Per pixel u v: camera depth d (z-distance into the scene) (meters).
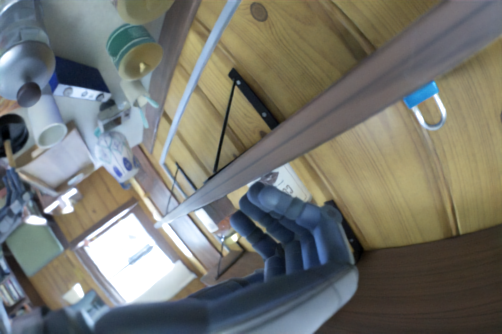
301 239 0.116
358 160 0.303
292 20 0.253
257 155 0.128
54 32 0.219
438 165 0.206
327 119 0.083
